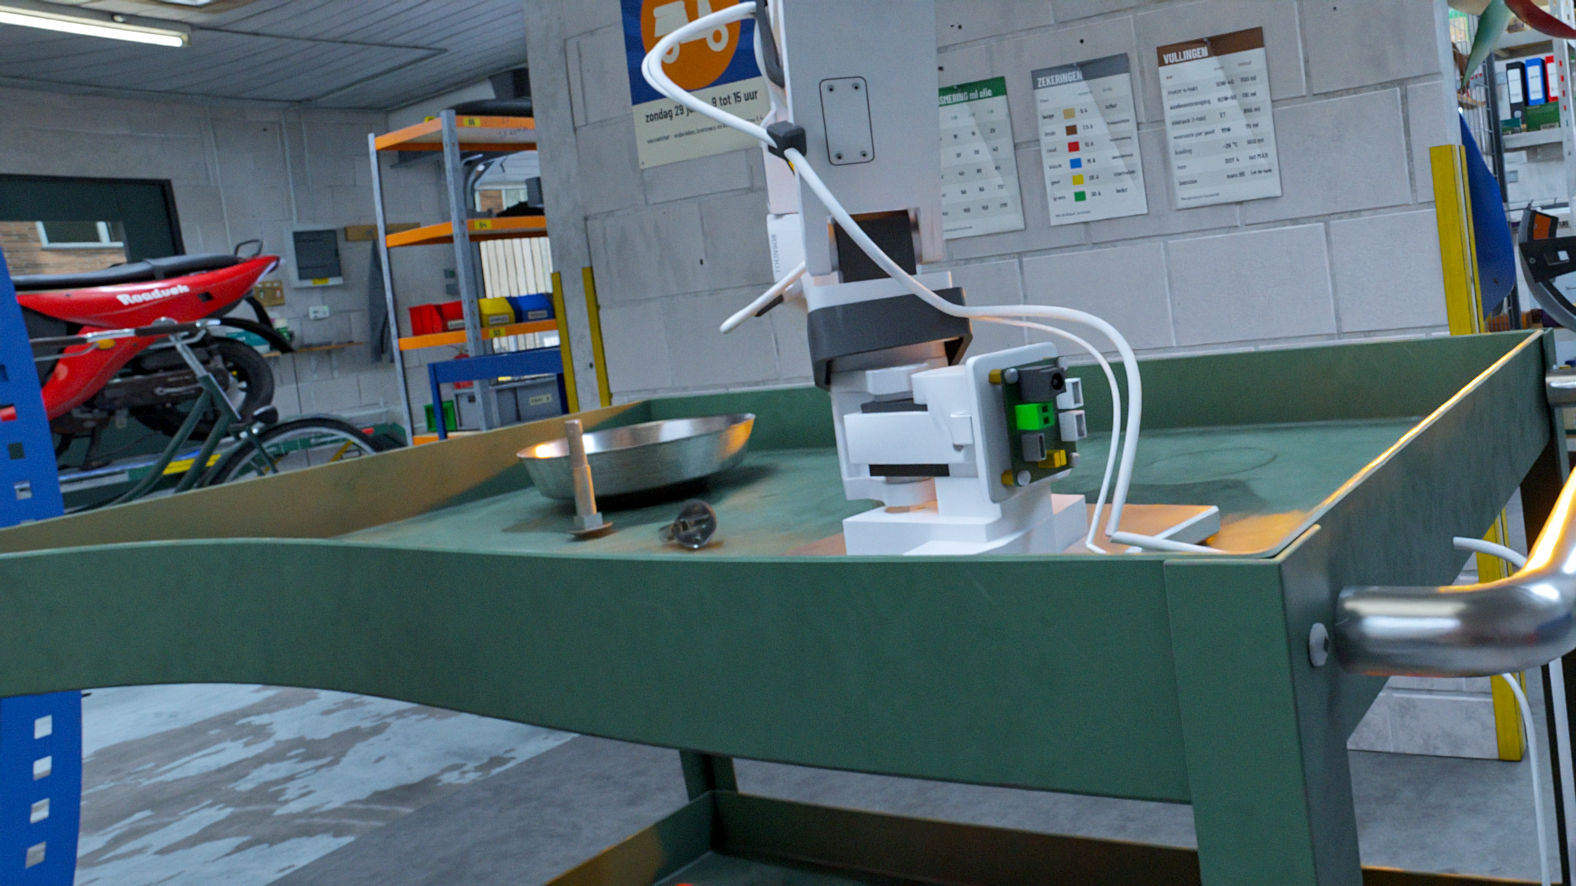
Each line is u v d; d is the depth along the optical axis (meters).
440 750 2.460
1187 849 0.788
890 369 0.442
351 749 2.507
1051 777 0.291
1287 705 0.259
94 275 4.576
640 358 2.650
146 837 2.249
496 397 4.348
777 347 2.494
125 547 0.467
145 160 6.284
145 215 6.280
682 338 2.592
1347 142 1.960
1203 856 0.271
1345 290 1.984
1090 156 2.148
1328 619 0.282
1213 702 0.266
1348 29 1.943
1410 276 1.938
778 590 0.320
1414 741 2.008
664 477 0.713
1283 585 0.258
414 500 0.755
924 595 0.301
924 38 0.425
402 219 7.606
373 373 7.324
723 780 0.964
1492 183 2.039
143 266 4.693
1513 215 6.107
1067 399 0.416
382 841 2.023
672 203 2.576
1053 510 0.439
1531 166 6.050
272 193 6.801
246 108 6.706
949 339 0.467
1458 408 0.450
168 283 4.711
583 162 2.669
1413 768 1.963
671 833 0.916
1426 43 1.894
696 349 2.578
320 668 0.424
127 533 0.614
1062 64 2.160
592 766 2.332
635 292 2.638
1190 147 2.068
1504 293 2.155
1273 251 2.029
